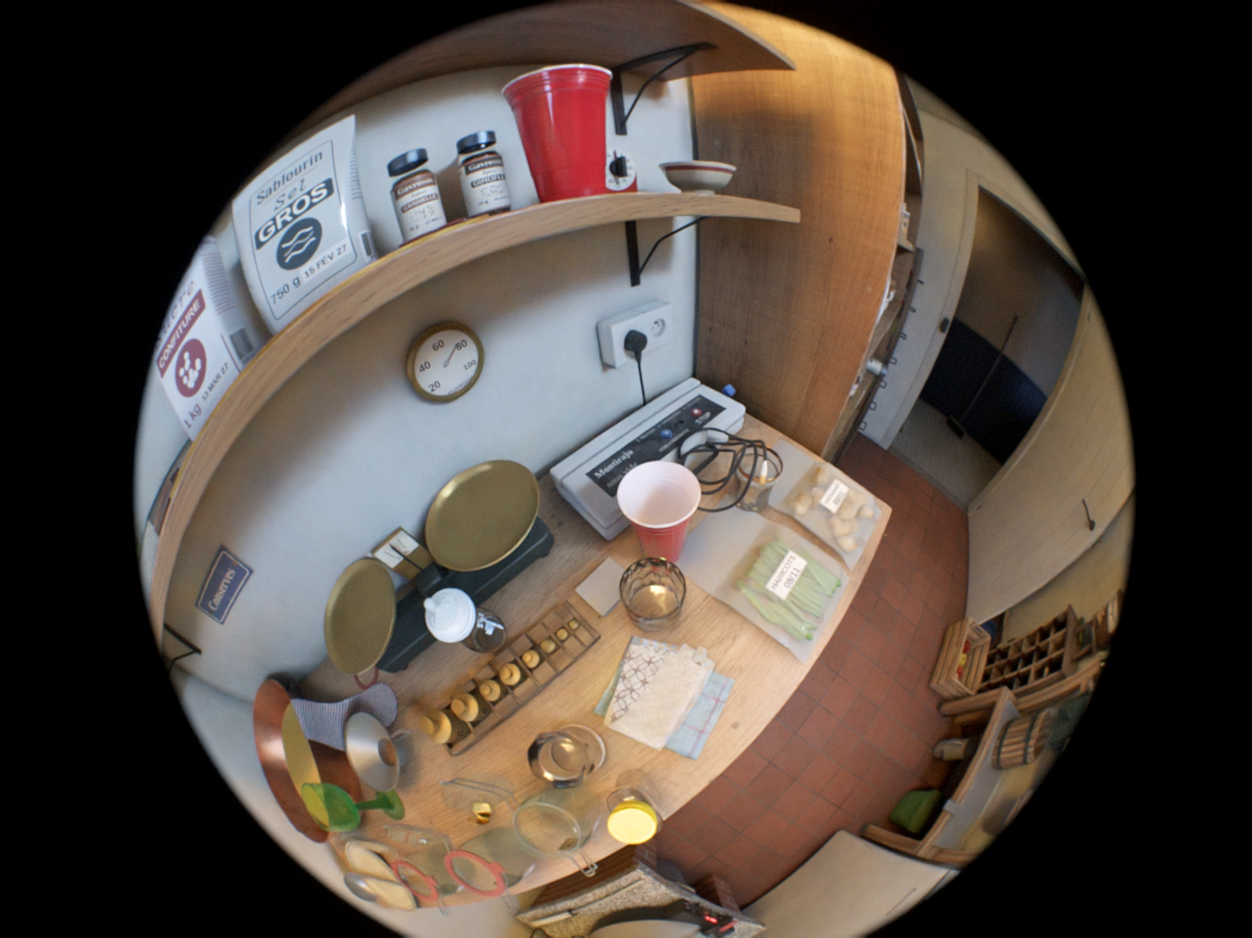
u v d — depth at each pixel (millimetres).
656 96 198
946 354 1636
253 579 206
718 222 431
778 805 699
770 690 344
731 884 453
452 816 224
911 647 985
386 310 247
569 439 620
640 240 428
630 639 407
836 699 944
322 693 313
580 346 501
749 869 499
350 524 349
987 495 1128
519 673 352
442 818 217
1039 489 578
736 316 568
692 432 541
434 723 268
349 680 345
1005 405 1275
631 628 420
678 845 642
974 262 836
